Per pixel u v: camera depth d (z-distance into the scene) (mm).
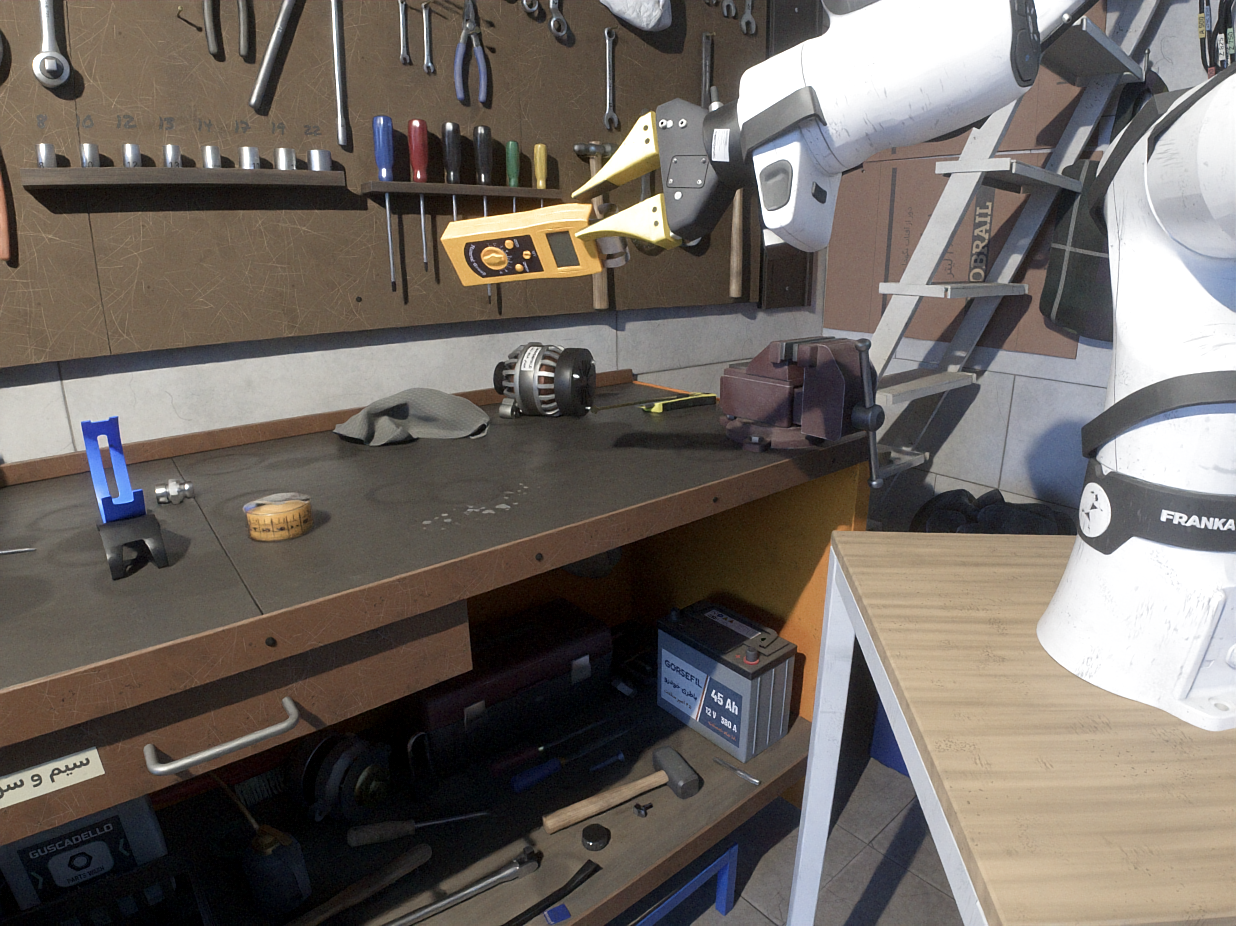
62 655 465
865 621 545
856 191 1805
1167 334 387
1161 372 384
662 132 509
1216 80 323
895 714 456
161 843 888
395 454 979
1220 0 1035
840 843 1338
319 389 1112
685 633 1260
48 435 874
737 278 1590
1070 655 448
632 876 968
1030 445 1595
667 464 930
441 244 1157
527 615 1377
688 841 1016
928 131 405
